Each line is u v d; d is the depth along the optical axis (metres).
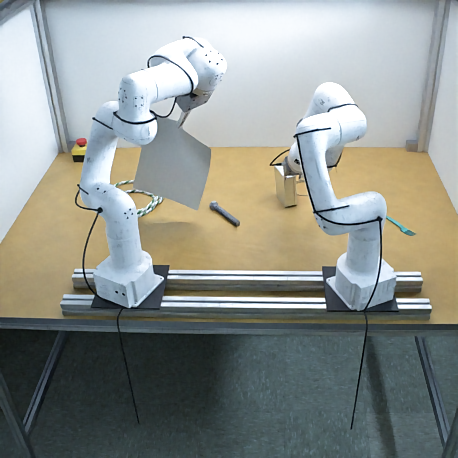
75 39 2.071
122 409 2.224
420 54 2.042
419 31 1.995
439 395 1.968
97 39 2.068
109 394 2.286
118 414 2.205
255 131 2.250
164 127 1.673
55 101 2.172
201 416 2.190
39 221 1.891
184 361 2.425
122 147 2.317
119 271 1.462
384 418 2.155
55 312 1.525
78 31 2.054
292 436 2.104
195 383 2.325
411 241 1.745
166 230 1.828
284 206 1.919
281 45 2.052
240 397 2.261
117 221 1.373
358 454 2.030
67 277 1.646
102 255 1.728
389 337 2.504
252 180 2.072
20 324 1.550
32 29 2.004
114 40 2.068
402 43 2.023
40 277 1.649
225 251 1.729
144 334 2.562
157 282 1.538
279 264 1.671
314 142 1.279
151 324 1.500
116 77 2.149
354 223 1.308
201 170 1.731
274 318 1.482
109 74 2.144
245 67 2.105
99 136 1.394
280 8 1.977
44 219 1.900
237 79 2.133
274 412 2.197
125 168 2.173
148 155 1.743
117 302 1.476
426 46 2.024
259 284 1.572
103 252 1.741
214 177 2.097
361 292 1.398
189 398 2.263
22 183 1.956
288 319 1.483
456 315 1.474
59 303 1.555
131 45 2.077
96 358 2.448
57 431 2.141
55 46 2.089
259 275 1.576
